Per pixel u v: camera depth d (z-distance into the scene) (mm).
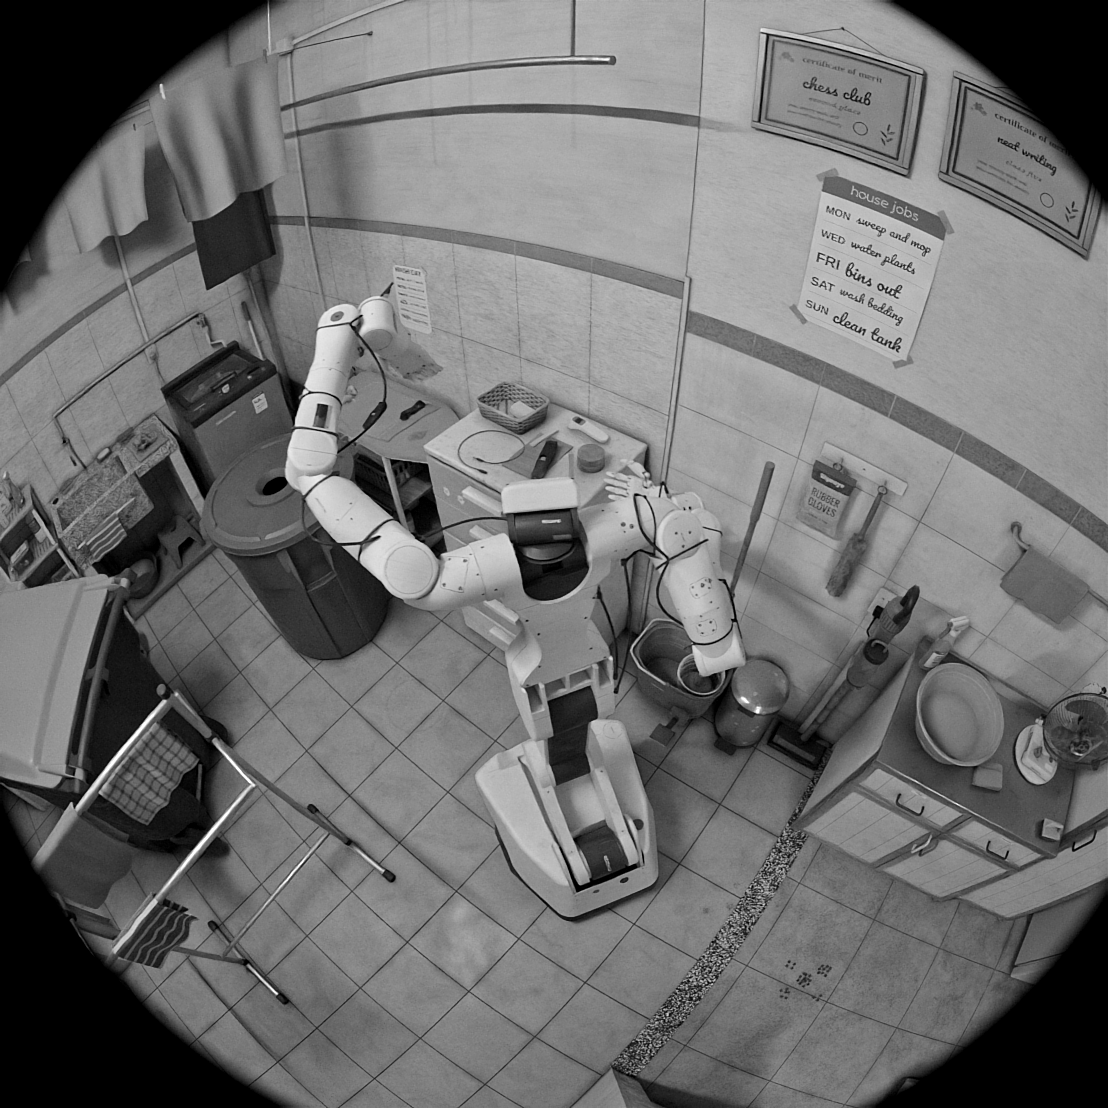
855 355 1240
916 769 1342
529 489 926
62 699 1132
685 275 1395
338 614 2316
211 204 1286
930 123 729
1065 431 940
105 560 2647
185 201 1189
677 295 1444
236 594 2749
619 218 1387
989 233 812
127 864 899
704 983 1590
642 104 1098
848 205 996
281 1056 1233
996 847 1247
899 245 982
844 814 1672
